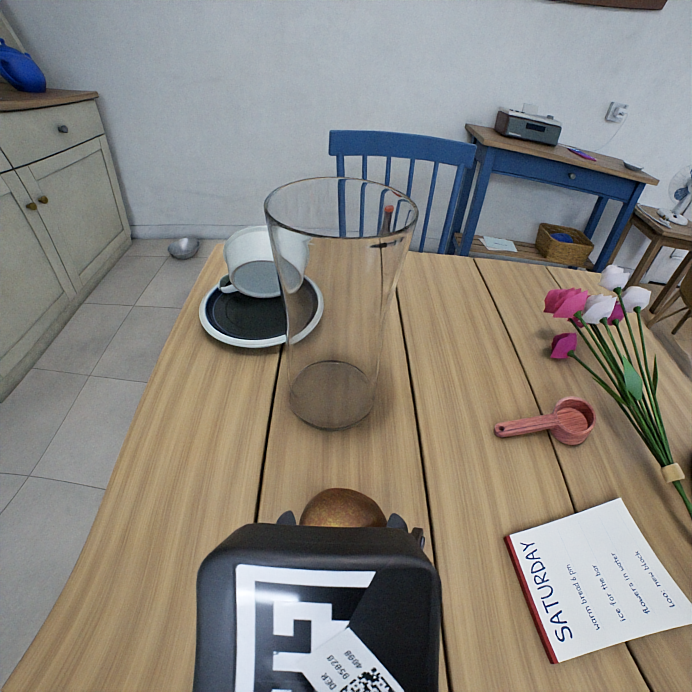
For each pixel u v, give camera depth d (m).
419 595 0.065
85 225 1.519
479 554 0.283
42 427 1.078
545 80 1.439
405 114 1.609
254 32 1.338
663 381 0.455
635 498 0.321
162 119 1.587
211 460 0.330
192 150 1.717
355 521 0.240
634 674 0.220
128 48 1.355
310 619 0.063
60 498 0.915
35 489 0.923
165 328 1.508
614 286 0.389
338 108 1.595
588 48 1.334
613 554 0.274
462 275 0.602
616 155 1.653
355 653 0.062
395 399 0.405
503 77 1.450
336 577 0.066
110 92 1.475
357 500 0.256
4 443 1.015
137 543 0.261
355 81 1.503
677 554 0.280
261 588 0.065
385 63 1.441
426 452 0.358
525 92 1.488
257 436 0.356
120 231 1.838
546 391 0.428
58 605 0.221
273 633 0.062
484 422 0.389
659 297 1.878
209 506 0.297
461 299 0.552
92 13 1.278
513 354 0.472
